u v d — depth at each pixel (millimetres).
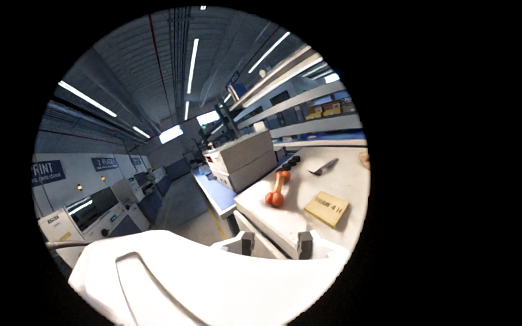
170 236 72
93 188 1657
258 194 282
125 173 3408
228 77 4124
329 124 306
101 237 792
